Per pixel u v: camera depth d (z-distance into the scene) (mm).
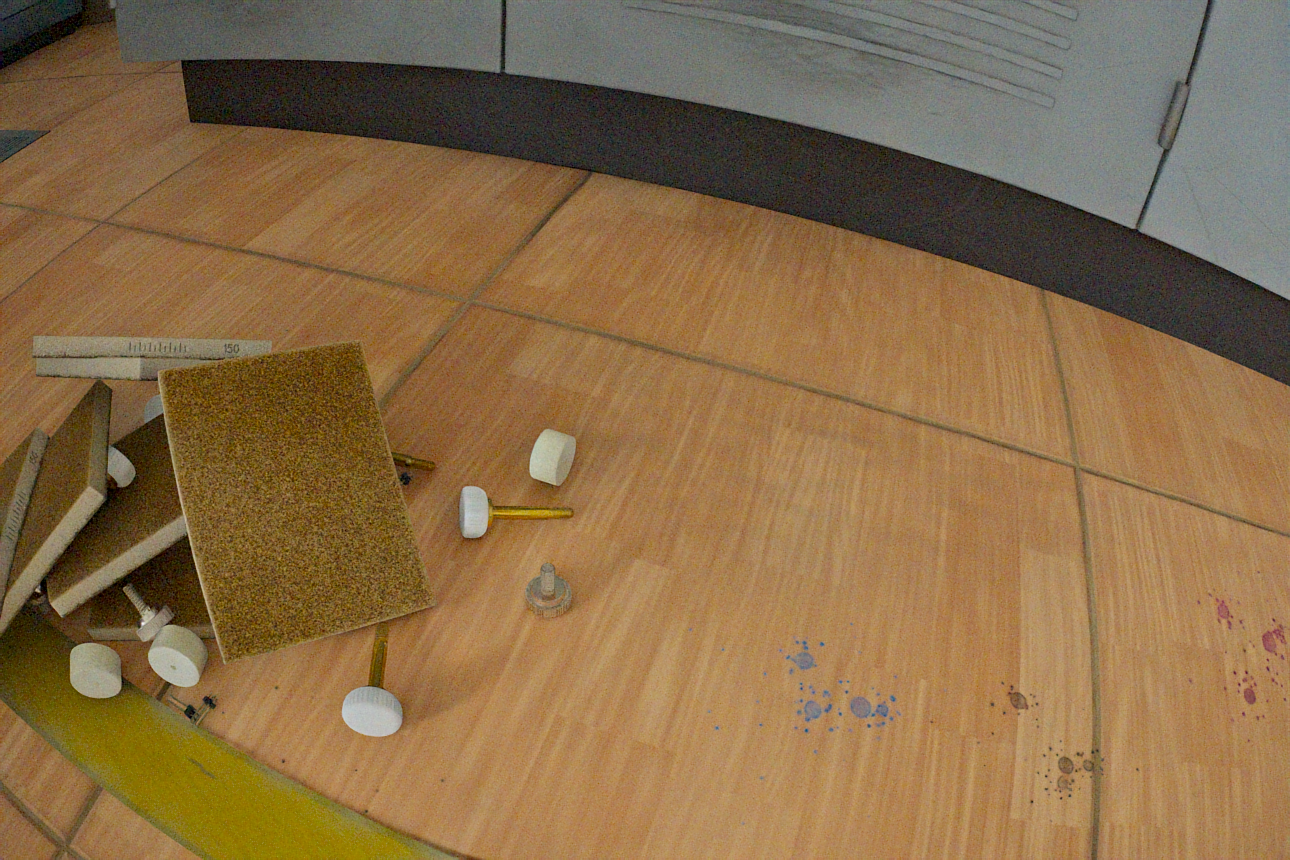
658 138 609
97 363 287
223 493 279
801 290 532
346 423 319
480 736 281
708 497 383
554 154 648
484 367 444
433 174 632
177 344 310
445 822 252
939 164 544
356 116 679
